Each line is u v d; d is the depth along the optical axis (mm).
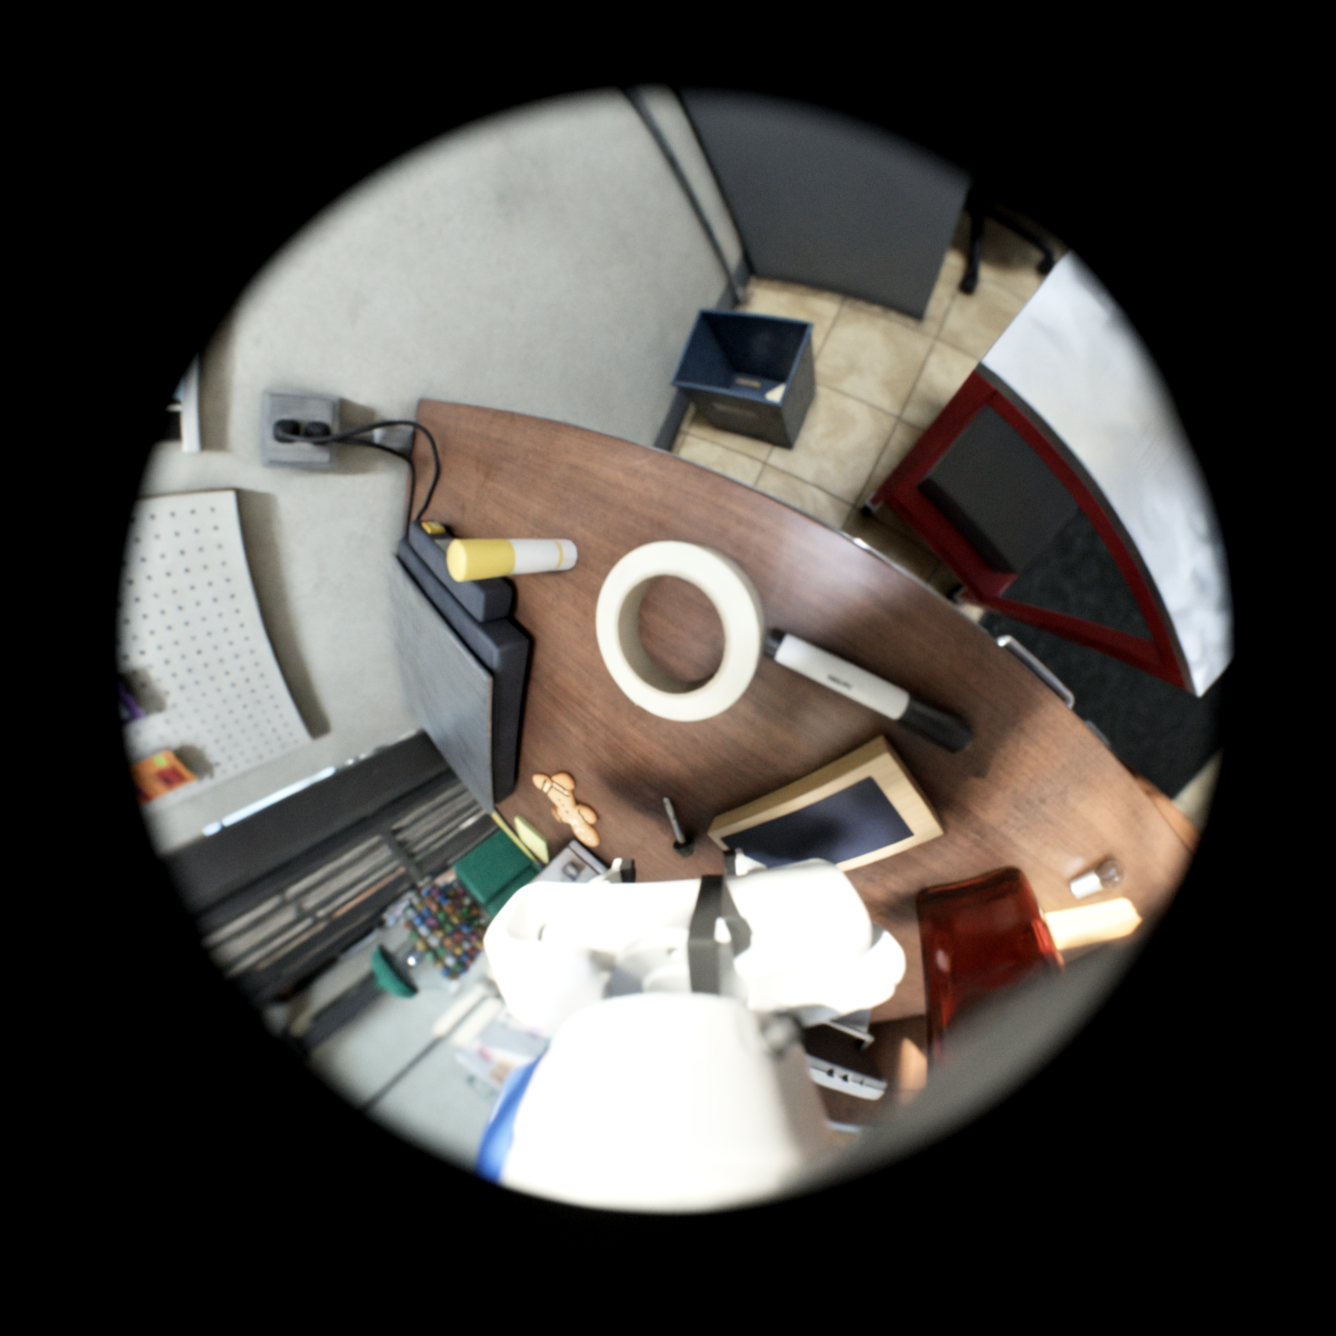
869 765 145
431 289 205
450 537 291
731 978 88
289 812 297
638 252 365
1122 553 102
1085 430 86
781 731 187
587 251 307
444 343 276
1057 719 99
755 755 201
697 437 879
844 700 163
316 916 336
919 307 415
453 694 284
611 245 322
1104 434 78
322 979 537
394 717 571
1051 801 104
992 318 349
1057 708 99
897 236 261
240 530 169
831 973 79
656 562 168
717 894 128
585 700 267
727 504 164
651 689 195
